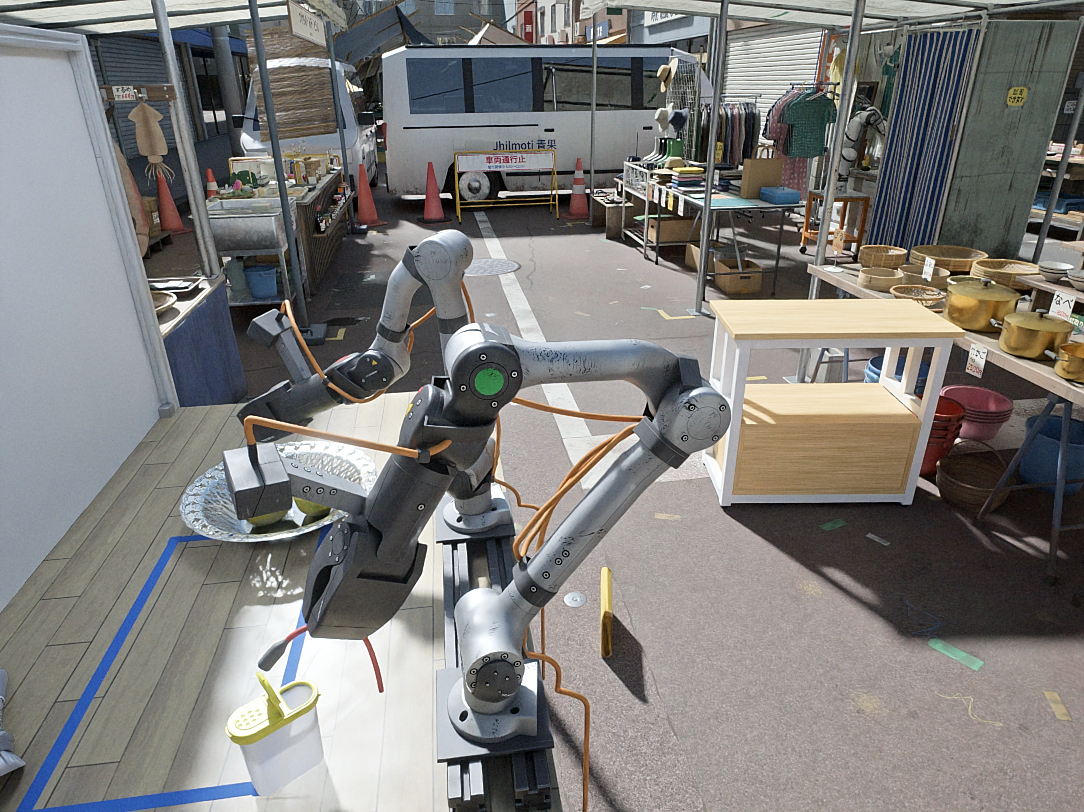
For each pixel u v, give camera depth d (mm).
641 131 8942
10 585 1083
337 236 6806
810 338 2384
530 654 797
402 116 8485
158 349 1633
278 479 597
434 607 1057
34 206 1218
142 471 1443
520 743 784
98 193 1450
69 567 1155
